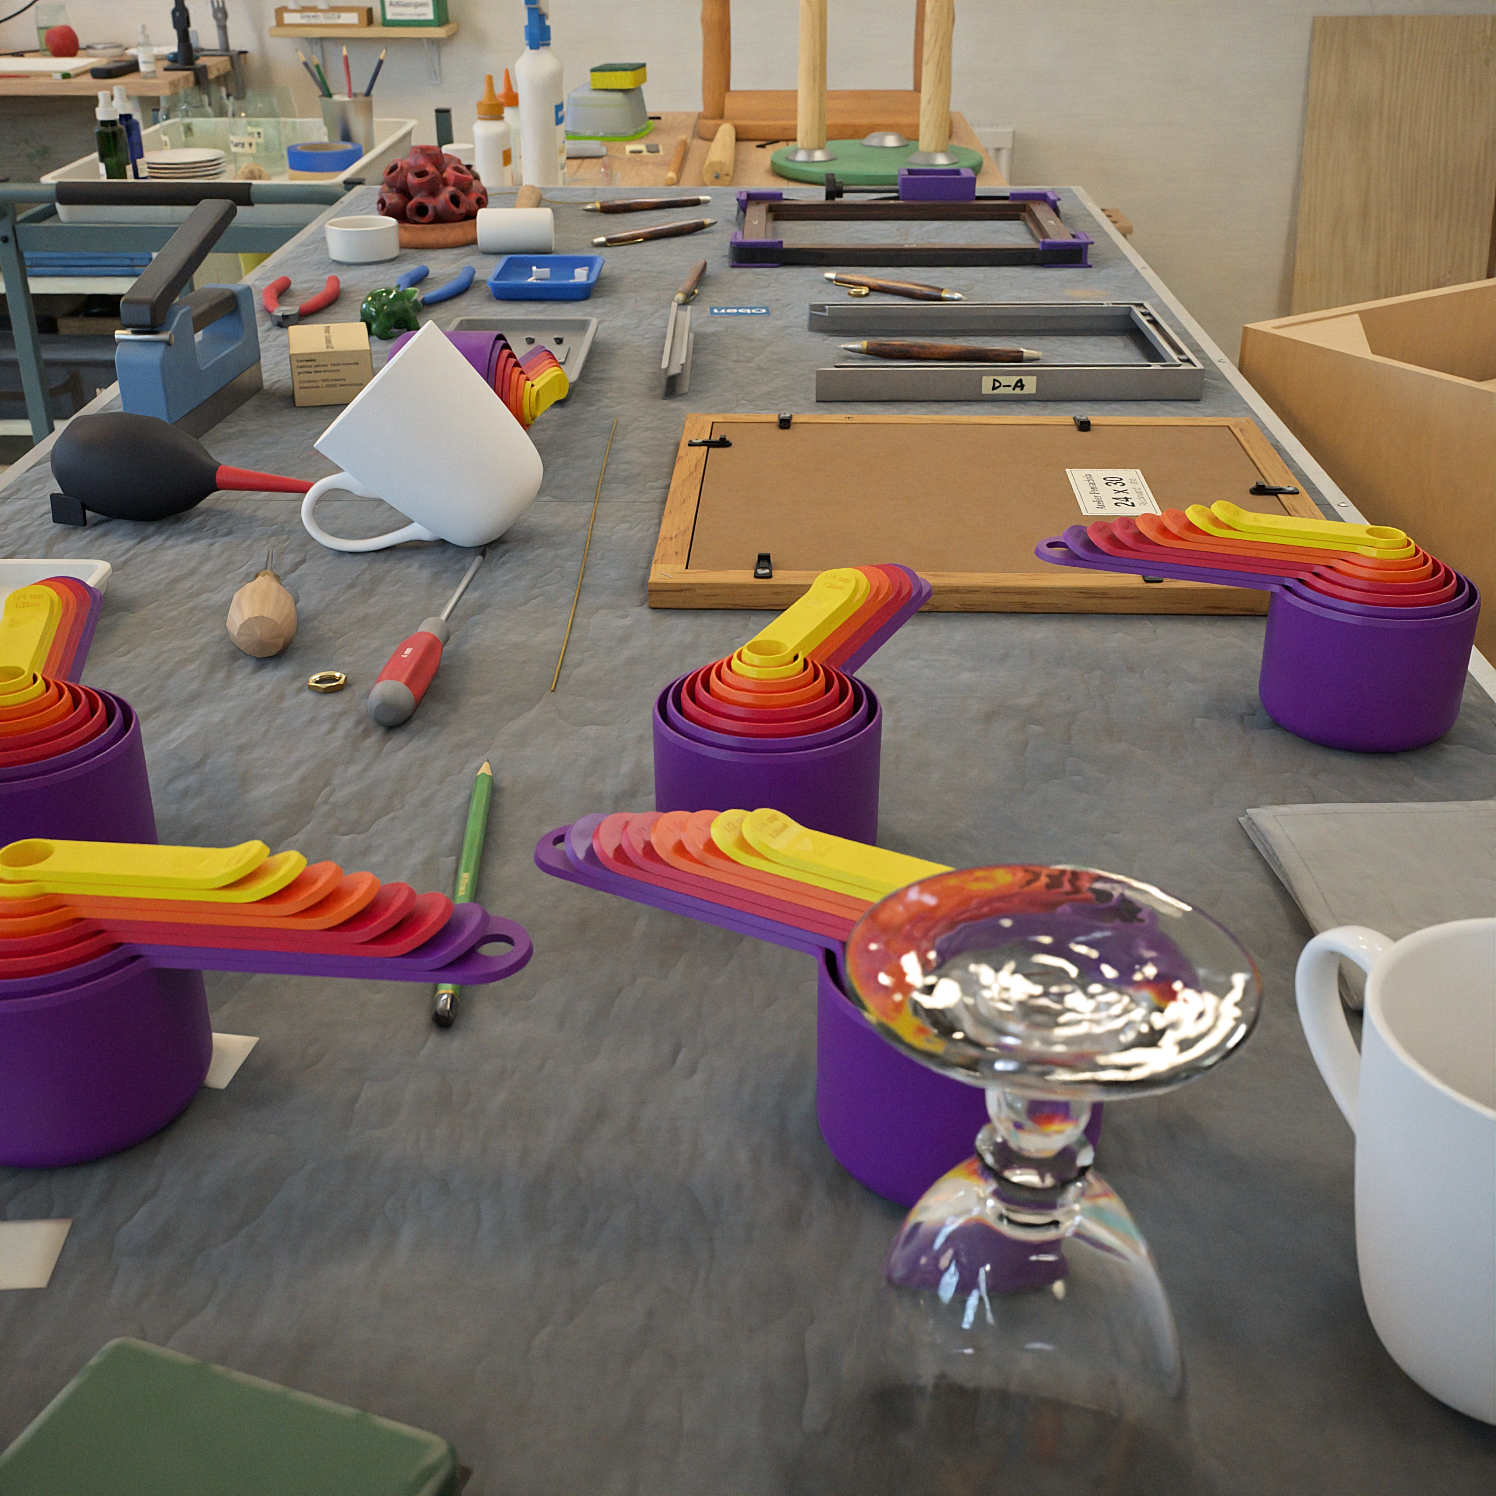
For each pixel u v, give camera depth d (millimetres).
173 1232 466
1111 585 828
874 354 1244
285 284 1426
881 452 1011
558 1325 436
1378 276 4068
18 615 627
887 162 2491
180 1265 455
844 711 594
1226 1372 422
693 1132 501
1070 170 4121
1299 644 697
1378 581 687
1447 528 1310
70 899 472
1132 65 4019
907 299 1408
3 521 952
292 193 2047
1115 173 4122
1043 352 1261
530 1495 391
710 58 2779
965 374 1143
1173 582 831
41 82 3530
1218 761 701
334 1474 370
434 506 879
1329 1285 448
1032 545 877
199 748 714
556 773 694
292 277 1483
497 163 2086
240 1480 368
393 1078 523
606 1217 470
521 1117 507
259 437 1086
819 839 484
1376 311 1482
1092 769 696
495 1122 505
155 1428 380
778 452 1012
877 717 599
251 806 671
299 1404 386
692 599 838
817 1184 481
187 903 469
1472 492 1285
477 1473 397
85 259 3788
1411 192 4022
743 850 483
